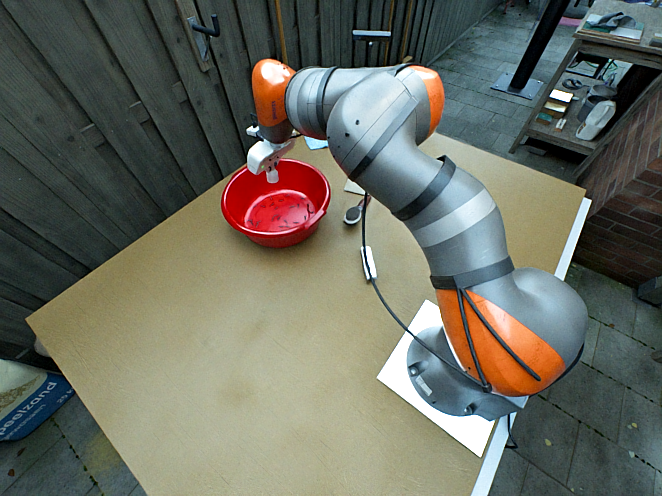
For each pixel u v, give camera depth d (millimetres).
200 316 892
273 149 852
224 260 1009
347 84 506
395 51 2576
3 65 810
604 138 1995
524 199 1155
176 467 678
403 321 873
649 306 1630
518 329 396
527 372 397
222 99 1453
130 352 832
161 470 675
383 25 2229
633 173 1372
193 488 655
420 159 408
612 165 1694
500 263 406
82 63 941
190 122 1375
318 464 677
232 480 663
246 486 656
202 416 737
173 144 1325
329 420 728
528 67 2859
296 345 837
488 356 408
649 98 1733
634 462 1234
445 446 693
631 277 1662
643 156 1374
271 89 653
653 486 1189
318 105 522
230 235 1073
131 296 935
